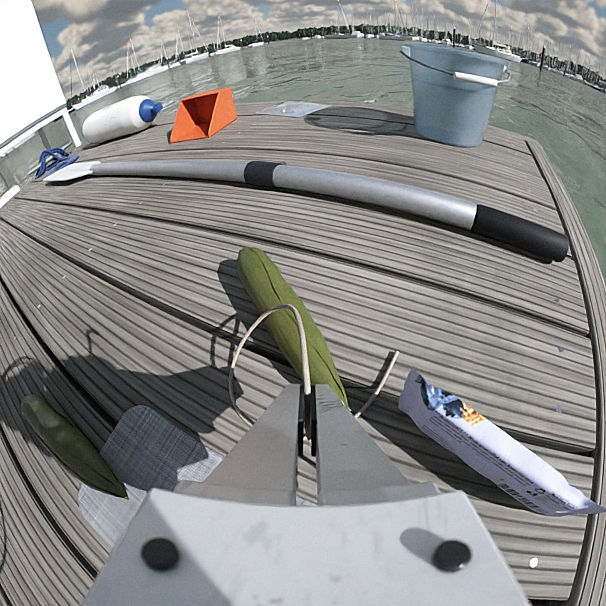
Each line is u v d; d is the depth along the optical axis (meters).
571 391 0.178
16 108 0.943
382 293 0.268
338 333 0.246
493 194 0.367
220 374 0.230
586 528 0.106
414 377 0.156
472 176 0.403
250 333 0.254
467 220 0.292
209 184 0.448
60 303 0.309
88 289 0.319
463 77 0.344
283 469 0.076
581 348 0.200
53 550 0.120
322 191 0.365
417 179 0.399
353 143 0.502
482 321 0.236
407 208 0.324
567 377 0.187
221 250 0.331
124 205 0.455
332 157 0.465
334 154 0.478
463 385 0.202
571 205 0.349
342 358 0.230
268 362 0.234
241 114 0.747
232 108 0.682
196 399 0.217
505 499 0.141
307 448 0.188
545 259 0.276
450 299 0.256
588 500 0.086
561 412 0.169
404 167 0.426
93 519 0.145
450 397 0.148
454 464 0.166
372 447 0.087
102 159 0.734
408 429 0.188
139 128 0.836
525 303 0.242
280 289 0.234
